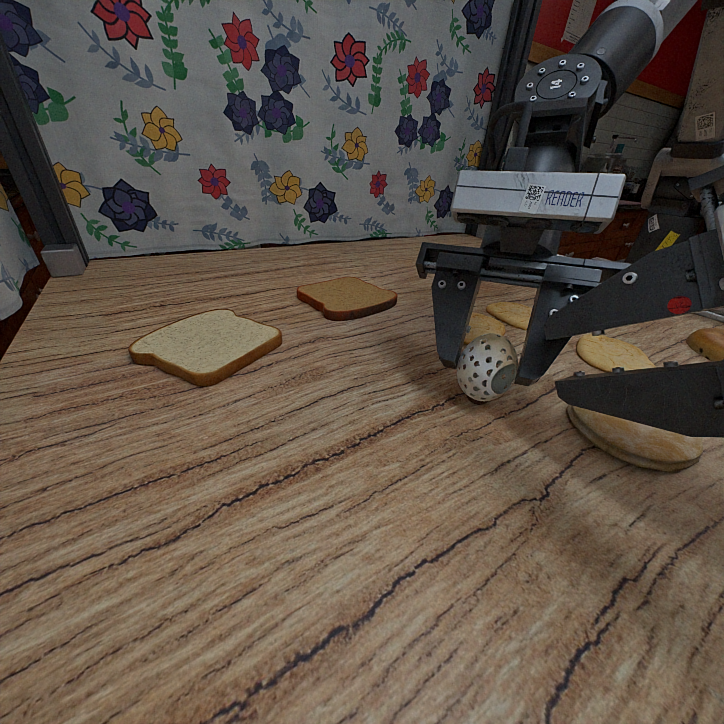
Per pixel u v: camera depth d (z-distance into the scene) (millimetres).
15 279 416
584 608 150
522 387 296
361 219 746
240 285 474
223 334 323
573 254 1817
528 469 217
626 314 177
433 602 149
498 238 245
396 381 293
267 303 424
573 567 165
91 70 444
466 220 219
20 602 140
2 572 150
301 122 597
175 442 220
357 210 728
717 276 146
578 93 240
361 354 329
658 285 166
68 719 113
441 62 671
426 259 282
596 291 186
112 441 218
